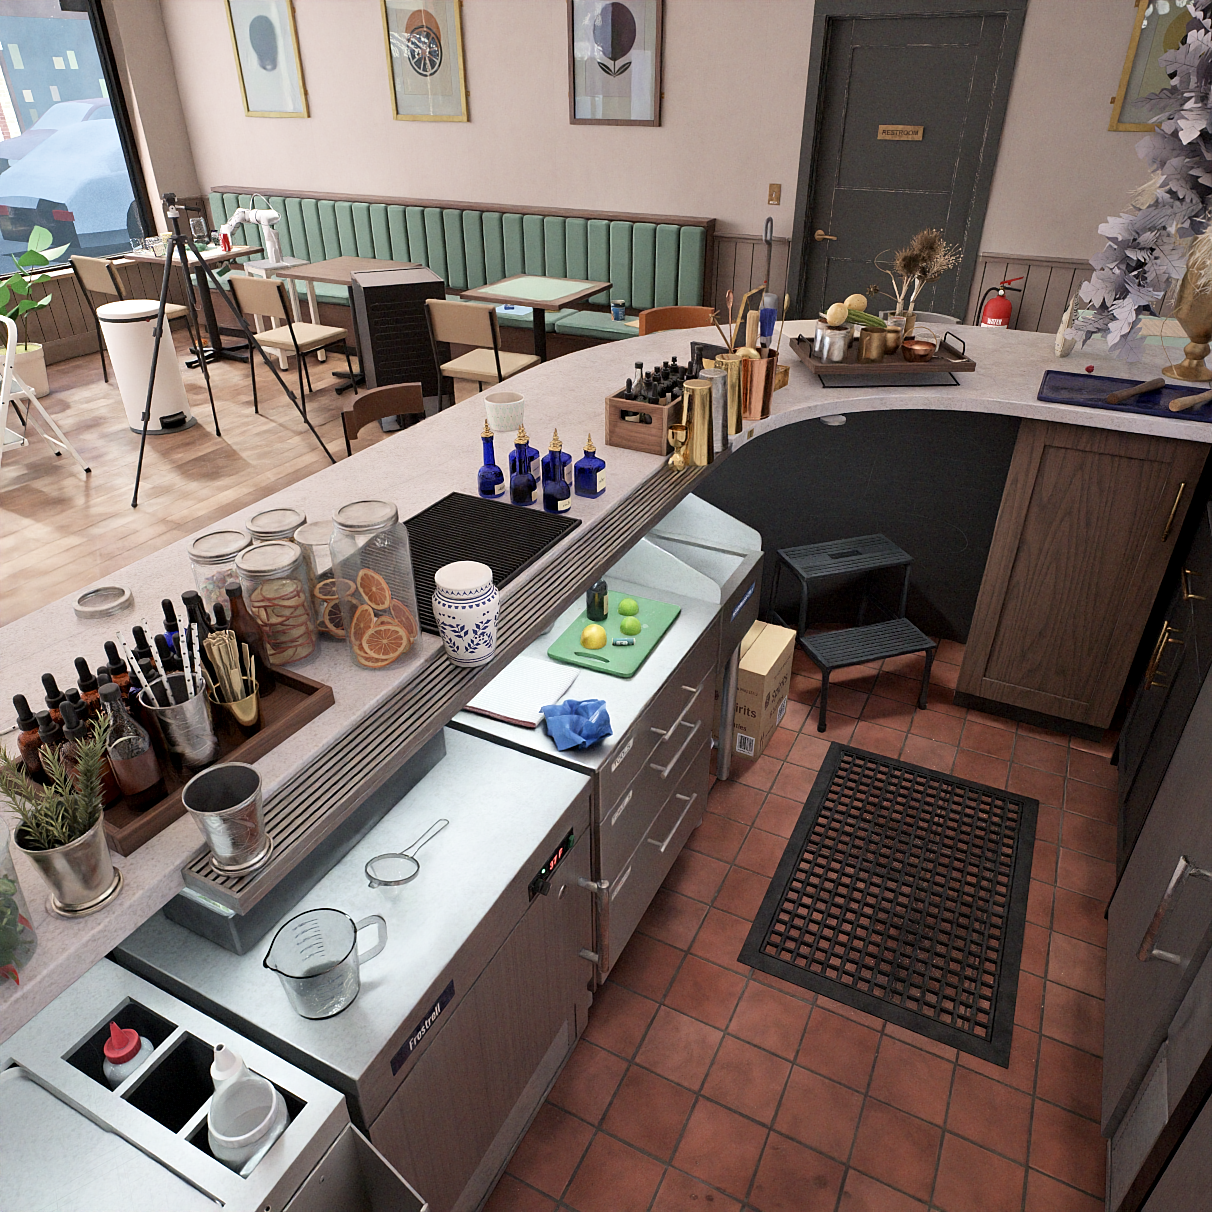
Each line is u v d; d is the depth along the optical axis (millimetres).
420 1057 1250
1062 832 2491
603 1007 2028
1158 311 4694
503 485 1845
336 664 1328
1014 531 2568
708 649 2051
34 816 922
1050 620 2648
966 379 2549
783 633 2768
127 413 5248
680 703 1953
